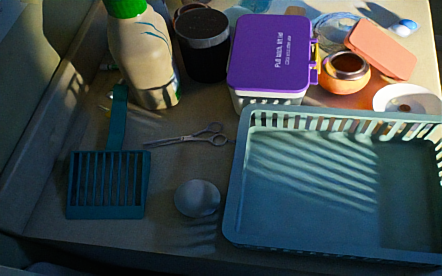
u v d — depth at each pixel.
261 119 0.754
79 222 0.659
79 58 0.757
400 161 0.689
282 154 0.707
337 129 0.692
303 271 0.603
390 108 0.745
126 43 0.620
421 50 0.829
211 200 0.612
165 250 0.627
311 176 0.681
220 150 0.721
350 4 0.916
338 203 0.653
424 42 0.841
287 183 0.676
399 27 0.844
